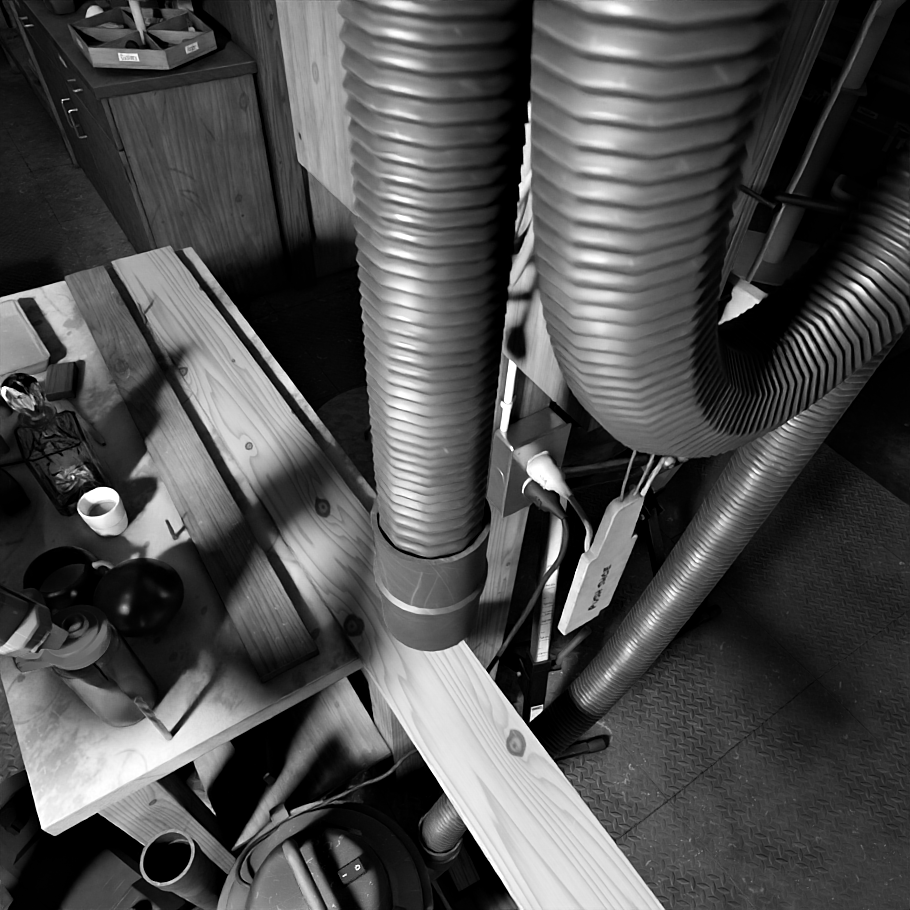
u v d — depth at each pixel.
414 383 0.325
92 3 2.605
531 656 1.463
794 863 1.648
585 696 1.036
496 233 0.273
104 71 2.207
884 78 2.852
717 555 0.806
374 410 0.359
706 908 1.578
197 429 1.268
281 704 0.961
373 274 0.288
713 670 1.961
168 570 0.982
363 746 1.524
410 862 1.157
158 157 2.371
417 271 0.276
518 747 0.905
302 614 1.036
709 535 0.799
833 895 1.609
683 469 2.452
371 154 0.253
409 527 0.415
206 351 1.380
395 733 1.435
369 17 0.214
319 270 3.070
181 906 1.368
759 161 0.471
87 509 1.089
